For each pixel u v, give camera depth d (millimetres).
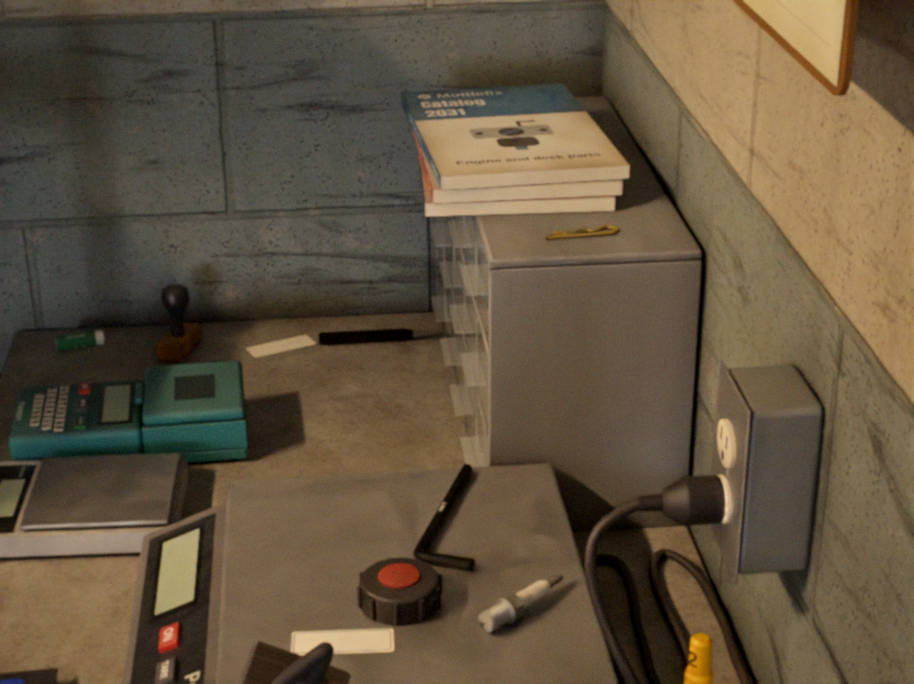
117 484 1310
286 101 1579
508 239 1223
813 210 945
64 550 1259
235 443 1389
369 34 1558
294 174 1611
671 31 1288
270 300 1667
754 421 936
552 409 1246
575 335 1220
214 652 1068
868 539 875
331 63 1567
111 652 1155
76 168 1587
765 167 1040
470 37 1569
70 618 1193
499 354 1221
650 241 1218
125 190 1601
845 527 913
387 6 1548
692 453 1285
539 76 1593
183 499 1331
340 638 1050
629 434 1262
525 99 1428
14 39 1527
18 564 1259
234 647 1043
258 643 656
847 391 899
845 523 913
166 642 1094
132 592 1223
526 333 1216
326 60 1565
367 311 1683
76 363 1581
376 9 1549
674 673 1129
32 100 1554
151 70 1552
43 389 1438
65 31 1528
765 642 1094
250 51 1554
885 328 834
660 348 1232
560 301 1207
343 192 1624
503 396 1237
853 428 892
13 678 1104
